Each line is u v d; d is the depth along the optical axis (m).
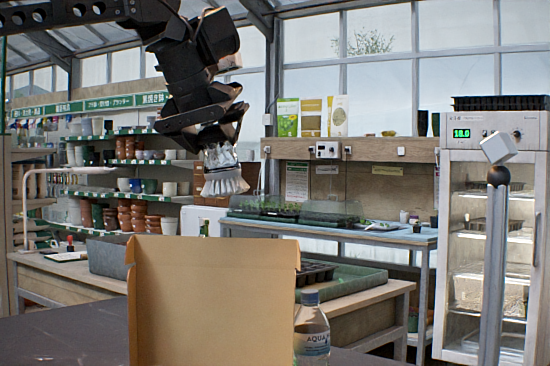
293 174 4.742
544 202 2.945
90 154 5.910
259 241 0.947
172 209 5.592
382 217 4.255
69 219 6.515
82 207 6.062
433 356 3.388
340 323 1.965
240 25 5.141
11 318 1.510
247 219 4.267
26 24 0.737
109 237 2.428
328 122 4.380
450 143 3.269
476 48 3.855
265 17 4.773
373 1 4.275
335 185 4.497
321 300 1.924
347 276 2.314
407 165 4.108
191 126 0.929
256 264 0.949
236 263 0.951
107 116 6.202
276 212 4.203
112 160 5.618
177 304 0.959
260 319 0.955
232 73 5.273
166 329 0.963
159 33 0.881
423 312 3.404
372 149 4.052
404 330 2.214
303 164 4.675
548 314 3.123
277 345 0.957
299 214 4.064
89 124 5.971
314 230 3.867
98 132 5.879
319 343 0.963
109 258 2.238
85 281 2.266
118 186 5.641
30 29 0.747
